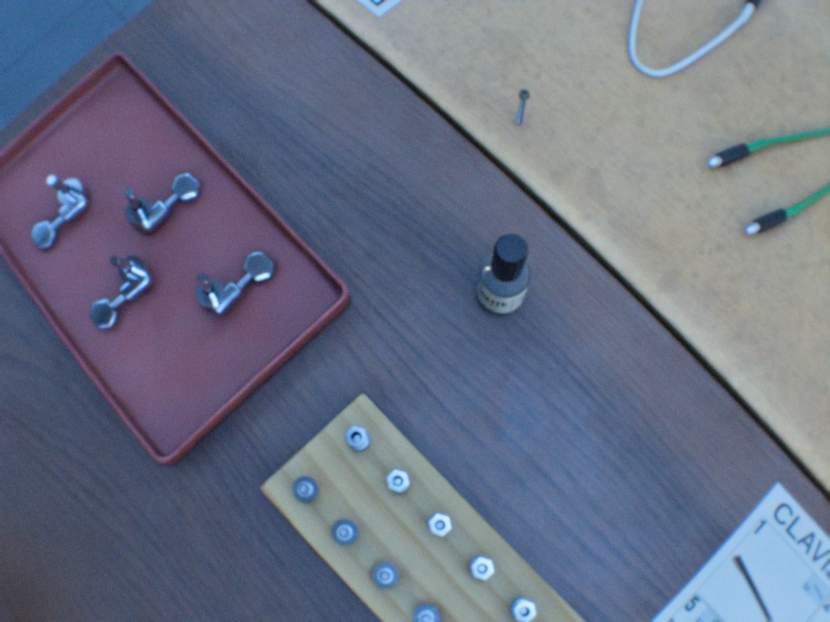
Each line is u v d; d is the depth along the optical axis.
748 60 0.521
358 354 0.476
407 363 0.474
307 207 0.500
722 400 0.463
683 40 0.525
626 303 0.479
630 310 0.478
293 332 0.477
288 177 0.506
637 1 0.530
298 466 0.449
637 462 0.456
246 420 0.469
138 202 0.472
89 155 0.512
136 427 0.455
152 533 0.453
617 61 0.521
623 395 0.466
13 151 0.507
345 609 0.440
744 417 0.460
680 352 0.471
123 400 0.469
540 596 0.427
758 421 0.468
